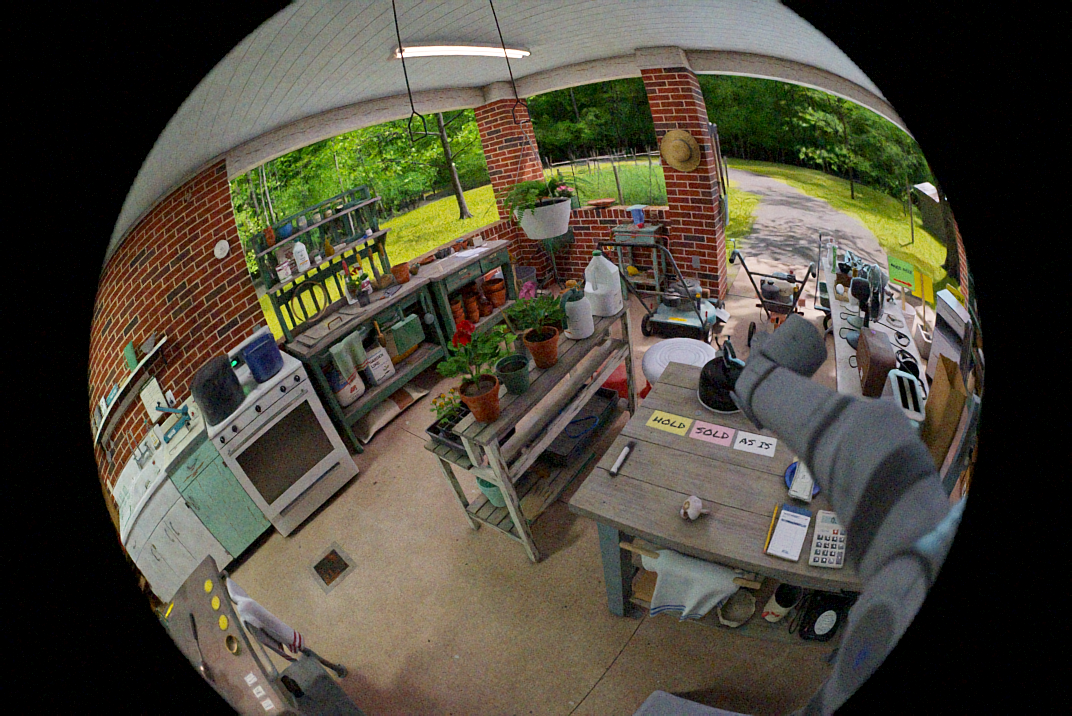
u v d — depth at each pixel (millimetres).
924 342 1872
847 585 520
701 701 897
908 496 99
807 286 3479
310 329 2543
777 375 360
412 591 1629
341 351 2284
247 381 1928
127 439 1104
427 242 10372
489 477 1444
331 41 911
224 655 442
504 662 1262
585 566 1622
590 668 1179
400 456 2528
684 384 1272
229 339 2063
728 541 755
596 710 996
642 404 1236
